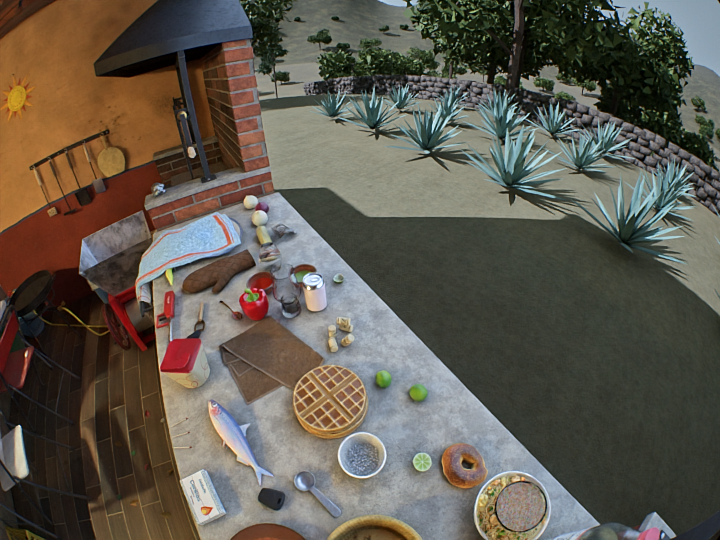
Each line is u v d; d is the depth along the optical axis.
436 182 3.888
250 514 0.478
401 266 2.513
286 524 0.467
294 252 1.170
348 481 0.542
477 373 1.696
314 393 0.670
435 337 1.927
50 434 1.194
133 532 0.902
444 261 2.553
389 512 0.488
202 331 0.862
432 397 0.690
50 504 0.814
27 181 1.464
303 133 6.177
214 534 0.433
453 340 1.901
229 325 0.882
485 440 0.592
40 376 1.524
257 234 1.229
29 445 1.063
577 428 1.332
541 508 0.378
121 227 1.730
